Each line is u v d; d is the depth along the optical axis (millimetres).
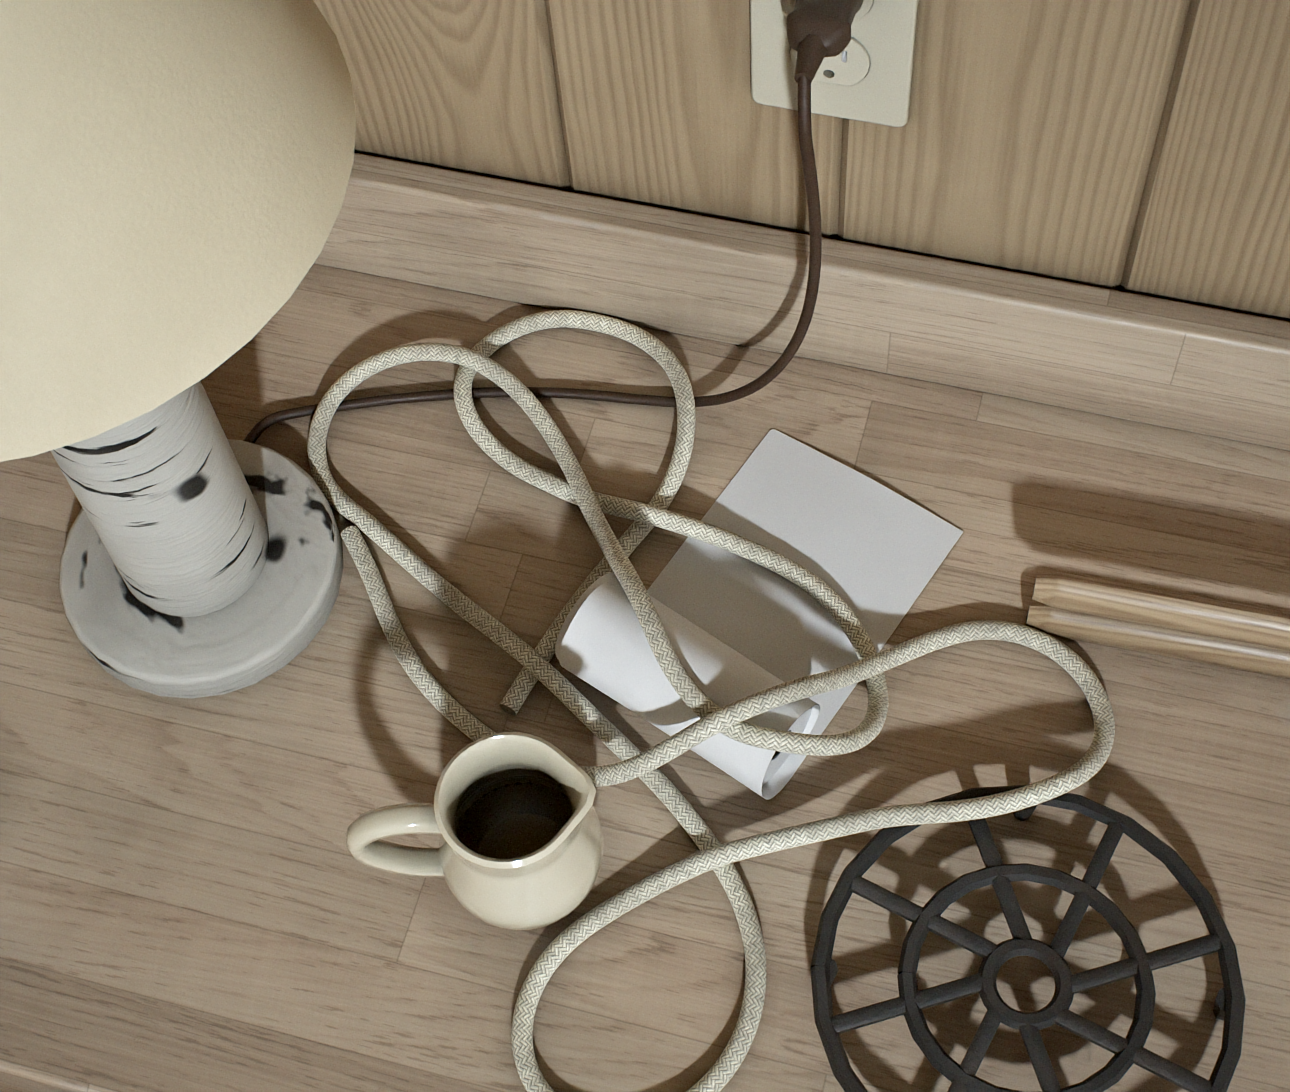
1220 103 830
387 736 945
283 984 889
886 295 968
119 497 862
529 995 871
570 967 885
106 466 841
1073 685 936
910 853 901
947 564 971
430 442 1023
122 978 895
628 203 989
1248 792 905
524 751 846
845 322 996
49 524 1013
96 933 906
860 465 1001
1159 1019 858
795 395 1023
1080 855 896
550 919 859
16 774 947
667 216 983
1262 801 903
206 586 938
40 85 584
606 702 946
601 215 986
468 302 1064
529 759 851
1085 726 925
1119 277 946
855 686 942
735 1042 855
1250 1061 847
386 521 1002
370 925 900
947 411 1013
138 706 960
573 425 1023
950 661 946
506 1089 861
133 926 907
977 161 900
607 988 879
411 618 974
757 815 914
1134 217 907
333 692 958
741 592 969
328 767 939
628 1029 870
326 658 967
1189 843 895
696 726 870
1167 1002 861
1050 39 824
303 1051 874
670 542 986
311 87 689
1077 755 919
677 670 885
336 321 1063
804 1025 866
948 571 969
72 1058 879
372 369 1029
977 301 952
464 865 837
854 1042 861
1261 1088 841
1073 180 894
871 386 1023
